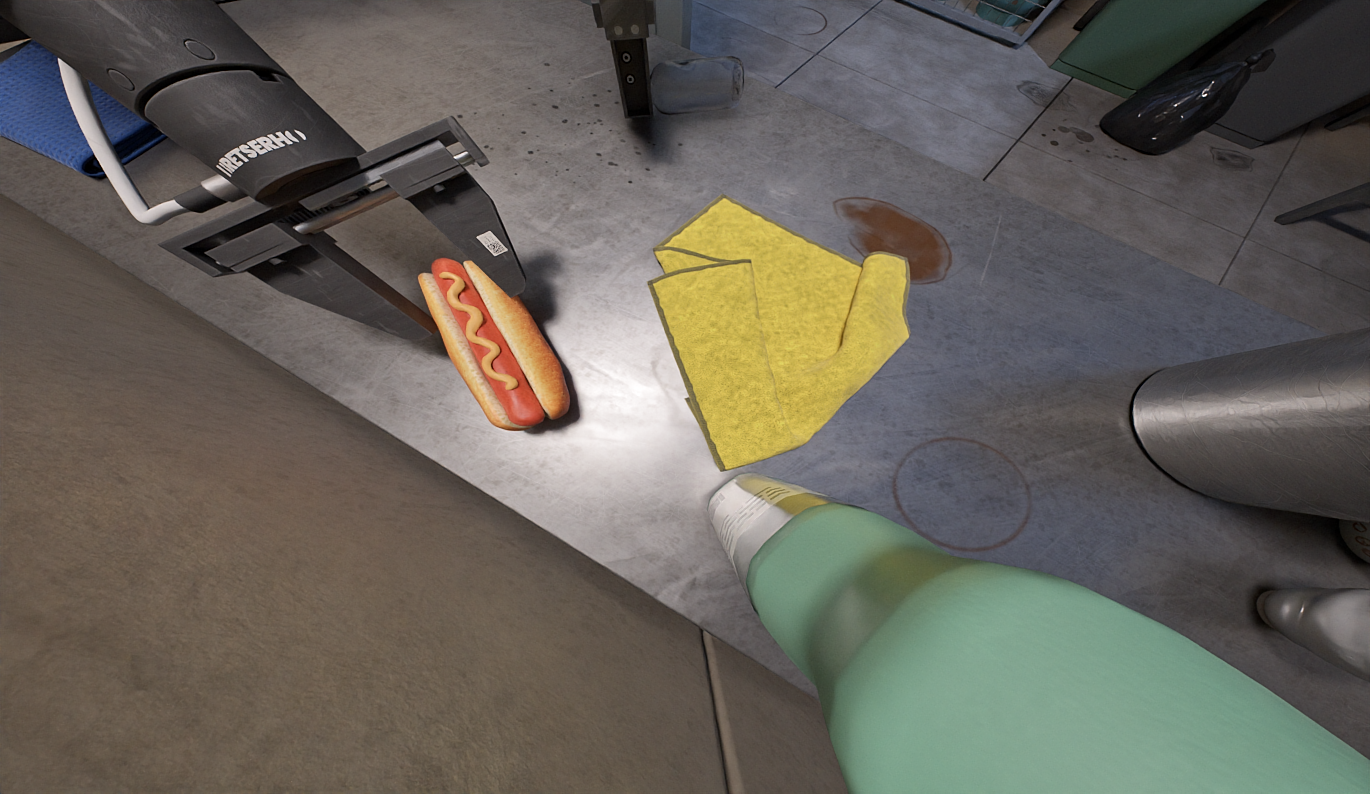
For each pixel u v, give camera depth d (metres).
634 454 0.234
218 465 0.142
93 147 0.150
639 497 0.227
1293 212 1.345
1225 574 0.229
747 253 0.275
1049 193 1.379
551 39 0.332
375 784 0.078
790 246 0.279
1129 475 0.244
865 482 0.236
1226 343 0.274
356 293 0.186
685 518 0.225
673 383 0.248
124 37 0.113
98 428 0.128
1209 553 0.232
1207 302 0.283
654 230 0.281
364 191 0.176
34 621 0.074
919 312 0.271
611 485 0.229
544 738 0.108
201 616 0.090
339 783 0.075
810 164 0.304
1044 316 0.274
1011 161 1.414
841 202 0.295
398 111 0.302
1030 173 1.401
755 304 0.251
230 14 0.324
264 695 0.082
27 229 0.260
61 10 0.107
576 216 0.281
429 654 0.114
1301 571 0.231
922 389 0.254
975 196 0.302
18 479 0.098
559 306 0.260
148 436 0.137
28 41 0.307
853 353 0.228
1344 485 0.175
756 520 0.131
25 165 0.274
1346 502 0.180
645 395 0.245
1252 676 0.214
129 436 0.132
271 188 0.149
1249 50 1.345
